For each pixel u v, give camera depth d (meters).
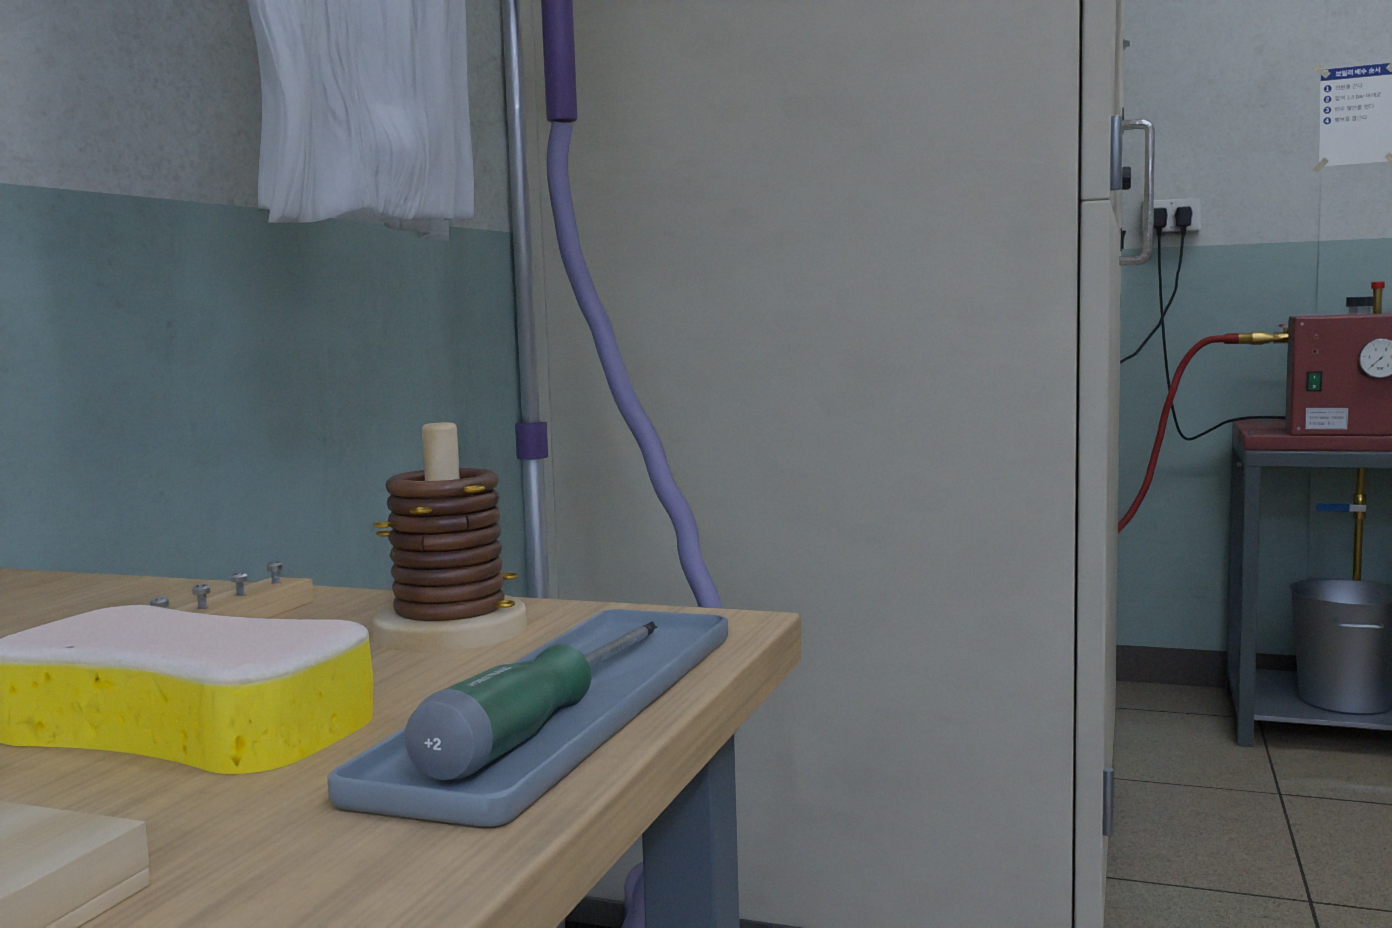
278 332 1.186
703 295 1.535
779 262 1.497
